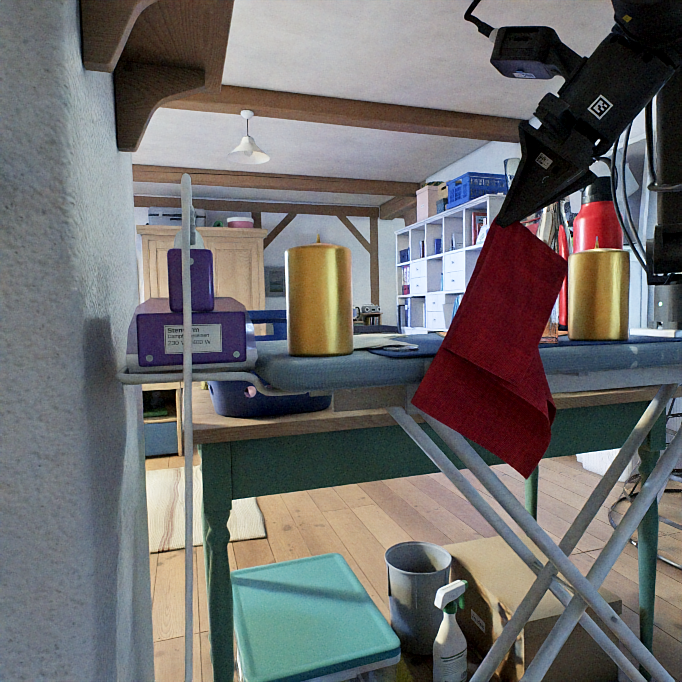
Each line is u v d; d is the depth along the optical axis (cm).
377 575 175.2
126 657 58.5
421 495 250.4
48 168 38.8
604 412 113.1
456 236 456.8
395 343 56.3
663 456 77.5
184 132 415.3
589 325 58.8
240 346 45.9
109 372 54.2
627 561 181.3
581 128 38.4
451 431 59.0
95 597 42.3
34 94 38.3
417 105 370.8
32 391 39.3
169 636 144.3
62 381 39.9
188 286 41.6
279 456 90.3
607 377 69.6
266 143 446.3
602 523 213.6
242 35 273.0
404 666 122.9
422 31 272.9
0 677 39.5
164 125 399.2
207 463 85.6
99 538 44.7
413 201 612.4
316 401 95.3
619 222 71.5
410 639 134.2
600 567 73.5
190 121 392.1
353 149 467.8
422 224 496.1
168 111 372.1
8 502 39.1
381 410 95.6
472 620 137.1
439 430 58.9
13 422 39.0
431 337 76.6
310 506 239.3
